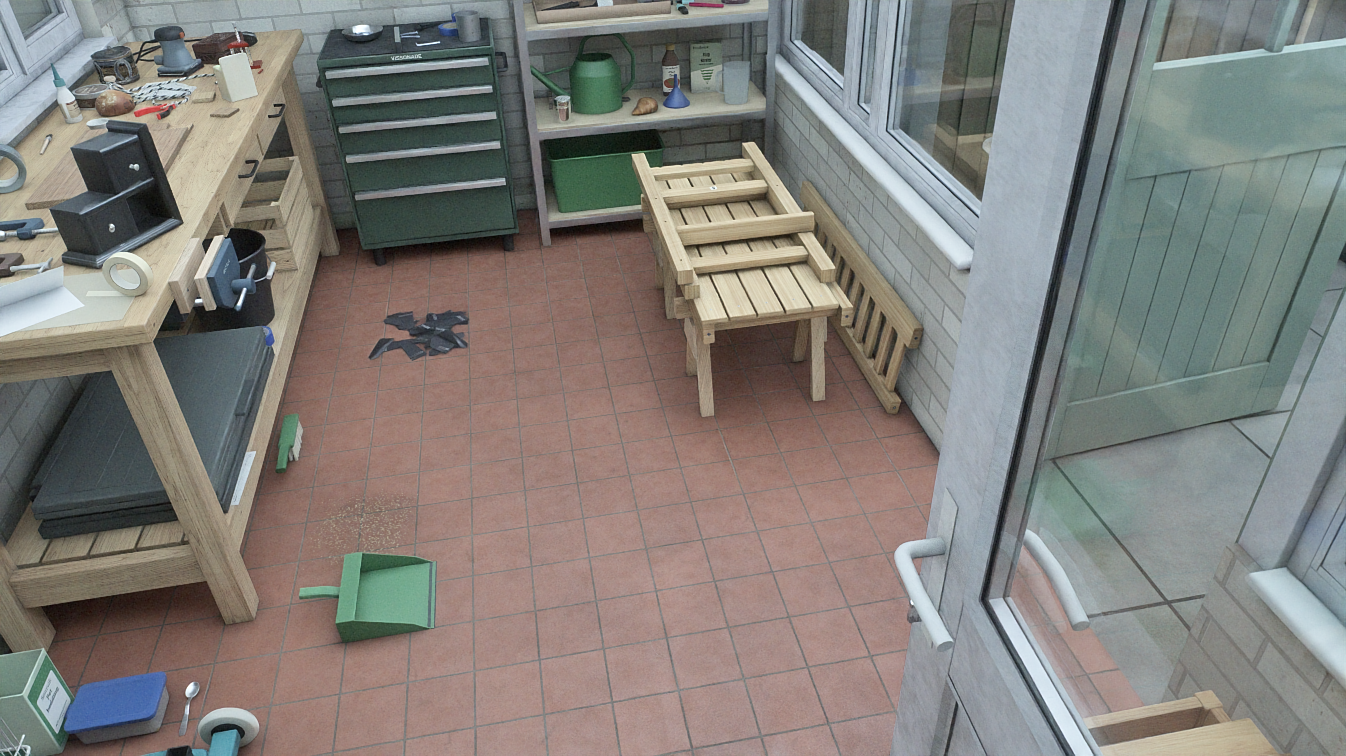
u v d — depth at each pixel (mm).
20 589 2146
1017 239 779
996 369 844
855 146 3061
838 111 3335
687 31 3926
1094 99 663
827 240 3406
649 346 3271
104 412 2474
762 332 3324
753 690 2101
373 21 3679
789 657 2171
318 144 3901
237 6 3561
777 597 2320
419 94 3428
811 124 3527
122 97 2762
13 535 2256
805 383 3061
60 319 1795
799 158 3733
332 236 3868
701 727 2027
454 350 3289
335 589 2299
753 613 2281
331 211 4069
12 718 1941
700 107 3795
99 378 2610
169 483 2045
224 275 2001
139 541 2226
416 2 3670
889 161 2938
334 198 4040
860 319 3125
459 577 2408
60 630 2304
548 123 3696
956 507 967
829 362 3157
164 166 2377
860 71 3139
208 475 2250
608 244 3922
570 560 2445
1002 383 835
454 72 3434
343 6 3629
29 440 2468
